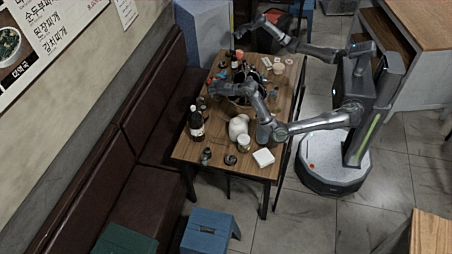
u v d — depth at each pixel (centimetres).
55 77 145.4
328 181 229.9
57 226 154.9
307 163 241.0
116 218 199.7
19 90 124.8
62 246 156.6
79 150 171.1
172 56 253.3
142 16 213.9
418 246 135.8
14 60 120.3
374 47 164.6
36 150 141.5
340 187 230.9
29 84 129.1
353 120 170.2
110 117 195.6
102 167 180.1
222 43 325.2
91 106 175.5
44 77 139.0
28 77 128.0
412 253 134.1
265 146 198.0
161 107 248.8
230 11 304.1
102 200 186.1
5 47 115.7
